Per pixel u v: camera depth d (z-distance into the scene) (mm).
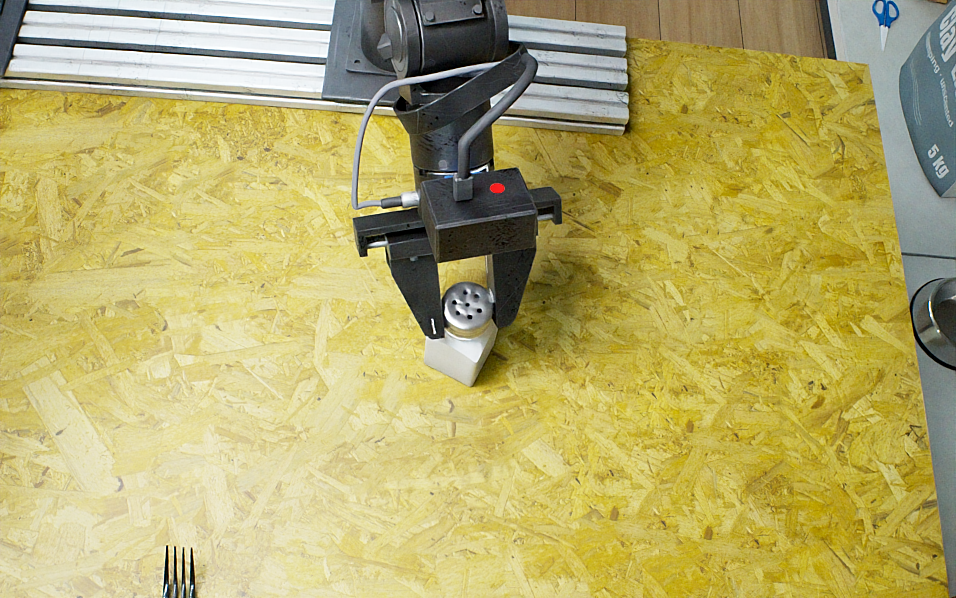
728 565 759
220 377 786
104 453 752
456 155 651
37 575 708
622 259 865
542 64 916
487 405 797
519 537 754
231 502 745
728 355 835
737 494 784
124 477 745
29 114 873
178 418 769
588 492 774
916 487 800
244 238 840
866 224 905
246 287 821
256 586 721
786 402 822
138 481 745
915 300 1631
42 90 885
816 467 800
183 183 857
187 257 828
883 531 782
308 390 789
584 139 915
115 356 785
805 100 959
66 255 818
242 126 887
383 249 848
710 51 974
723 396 819
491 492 767
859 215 908
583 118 896
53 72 860
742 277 868
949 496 1502
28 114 873
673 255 871
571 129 913
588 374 816
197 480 750
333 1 919
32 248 818
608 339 831
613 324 838
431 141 649
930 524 787
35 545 717
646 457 791
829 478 797
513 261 714
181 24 892
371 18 826
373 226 679
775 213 900
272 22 909
